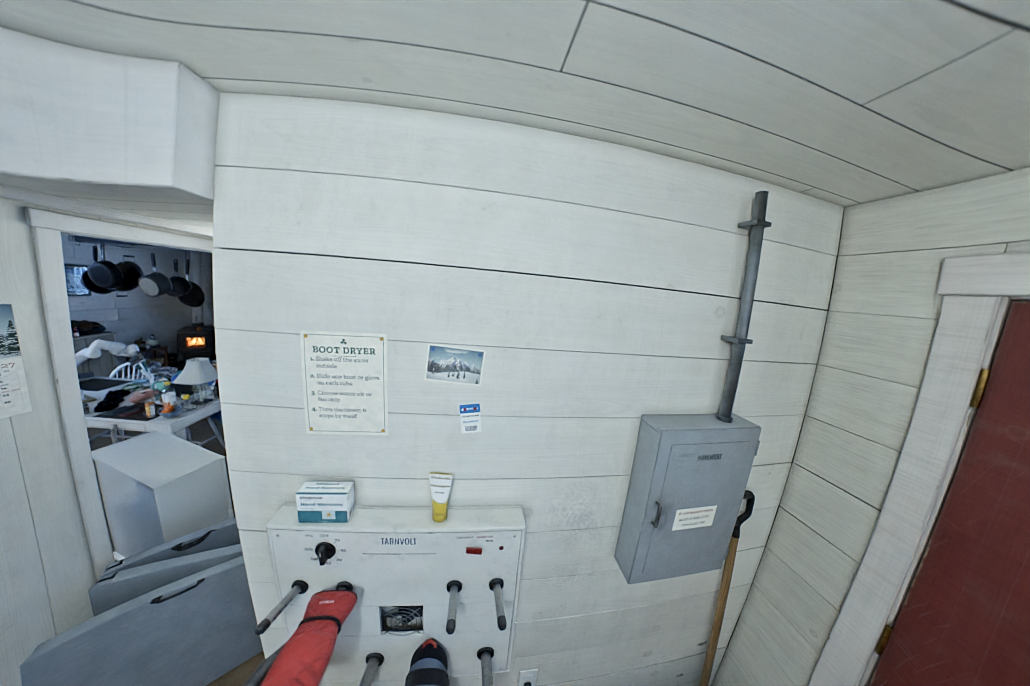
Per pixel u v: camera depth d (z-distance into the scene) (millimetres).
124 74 428
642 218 729
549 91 526
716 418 816
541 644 893
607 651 952
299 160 587
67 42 407
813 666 765
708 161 712
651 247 744
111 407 1784
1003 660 493
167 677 902
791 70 387
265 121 562
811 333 876
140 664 848
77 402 921
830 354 861
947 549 555
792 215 800
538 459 782
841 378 823
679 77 448
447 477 701
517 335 722
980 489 522
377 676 719
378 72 496
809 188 758
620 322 760
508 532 707
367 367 674
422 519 701
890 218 709
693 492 759
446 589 706
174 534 1261
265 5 346
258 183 581
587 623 909
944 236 598
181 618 918
